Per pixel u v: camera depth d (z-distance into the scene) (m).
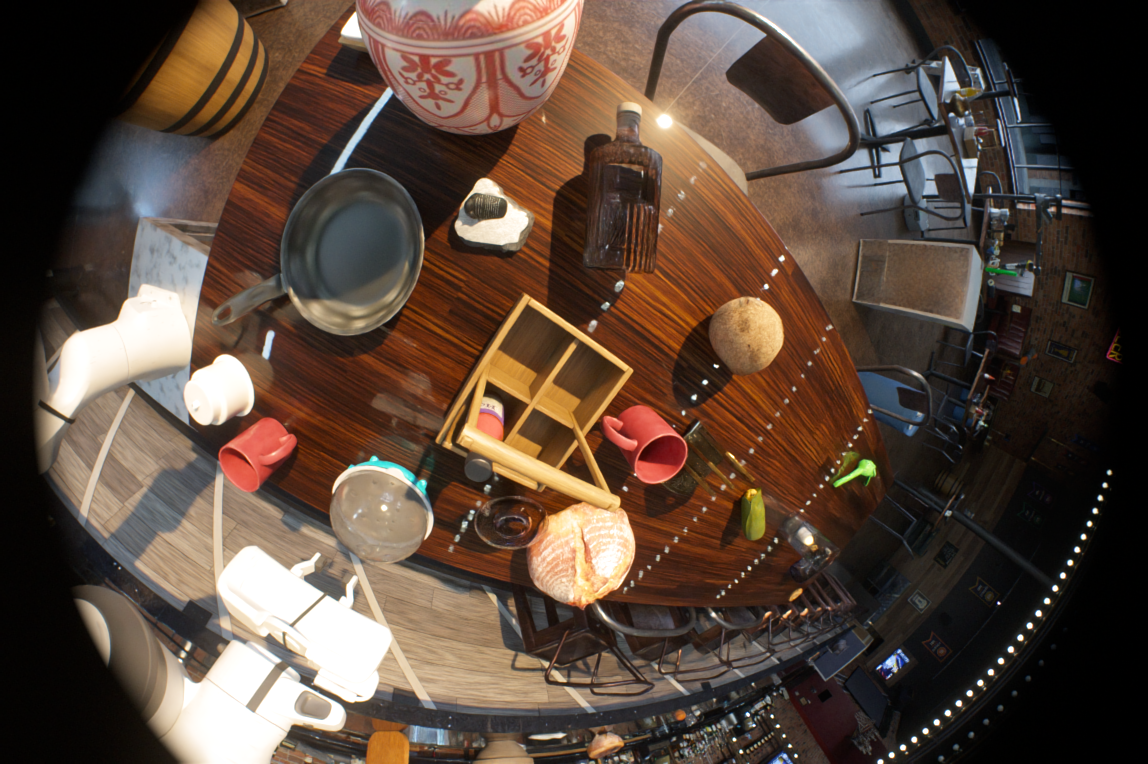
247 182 0.212
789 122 0.400
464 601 1.456
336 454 0.385
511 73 0.150
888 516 3.947
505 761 0.675
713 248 0.400
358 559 1.243
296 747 0.801
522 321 0.376
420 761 1.300
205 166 0.561
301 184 0.244
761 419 0.545
